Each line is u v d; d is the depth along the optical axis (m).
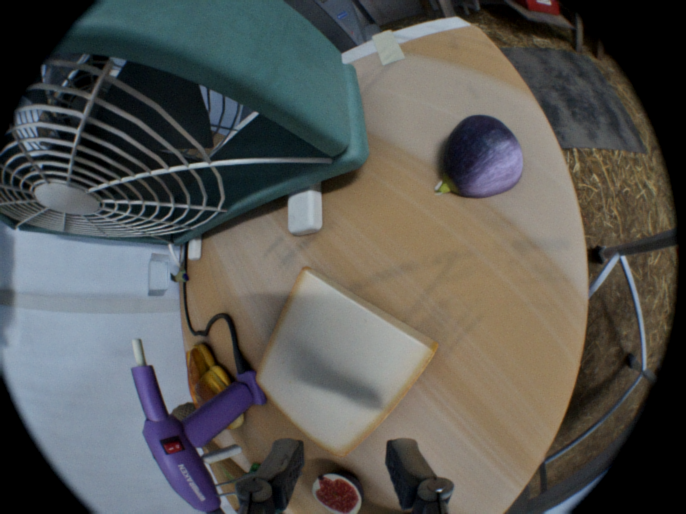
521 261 0.093
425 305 0.127
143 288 0.379
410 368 0.114
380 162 0.150
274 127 0.167
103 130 0.091
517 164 0.082
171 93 0.092
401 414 0.126
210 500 0.093
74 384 0.168
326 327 0.153
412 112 0.135
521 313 0.090
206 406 0.166
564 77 0.306
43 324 0.133
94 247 0.278
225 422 0.166
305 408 0.156
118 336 0.309
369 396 0.126
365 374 0.130
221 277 0.277
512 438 0.074
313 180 0.147
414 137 0.134
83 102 0.067
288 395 0.168
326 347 0.151
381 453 0.129
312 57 0.086
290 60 0.071
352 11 0.328
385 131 0.148
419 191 0.132
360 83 0.163
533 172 0.086
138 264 0.372
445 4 0.380
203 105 0.110
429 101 0.126
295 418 0.161
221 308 0.275
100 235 0.214
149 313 0.385
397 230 0.141
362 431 0.125
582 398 0.296
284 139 0.156
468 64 0.102
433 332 0.122
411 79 0.133
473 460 0.085
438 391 0.114
